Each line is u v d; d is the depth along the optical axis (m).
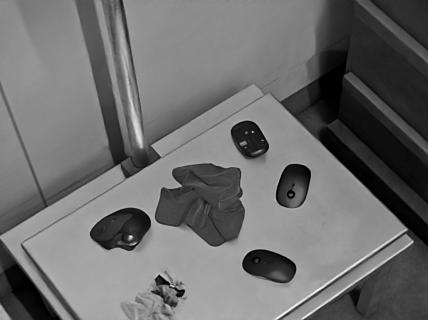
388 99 2.381
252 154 2.119
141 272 2.018
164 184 2.122
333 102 2.822
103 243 2.035
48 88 1.984
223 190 2.074
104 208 2.096
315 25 2.475
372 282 2.302
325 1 2.414
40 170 2.196
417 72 2.199
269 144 2.167
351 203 2.088
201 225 2.064
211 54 2.272
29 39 1.833
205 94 2.395
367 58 2.348
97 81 2.071
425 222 2.513
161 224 2.073
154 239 2.056
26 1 1.749
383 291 2.524
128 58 1.830
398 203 2.575
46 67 1.928
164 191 2.092
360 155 2.615
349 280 2.080
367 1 2.181
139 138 2.078
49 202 2.325
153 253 2.040
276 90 2.609
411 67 2.208
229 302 1.981
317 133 2.770
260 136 2.146
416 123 2.337
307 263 2.020
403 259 2.568
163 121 2.368
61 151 2.190
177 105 2.352
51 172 2.230
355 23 2.297
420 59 2.107
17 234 2.152
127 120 2.019
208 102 2.434
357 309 2.497
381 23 2.153
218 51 2.281
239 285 1.999
